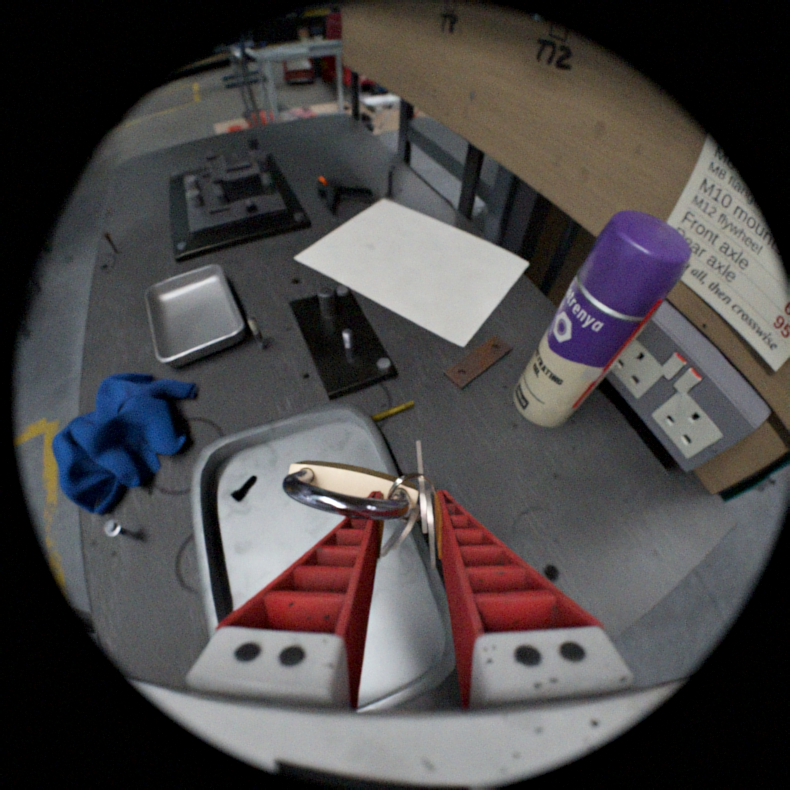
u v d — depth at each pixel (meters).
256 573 0.264
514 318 0.443
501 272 0.493
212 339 0.387
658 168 0.261
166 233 0.511
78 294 1.684
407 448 0.336
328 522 0.290
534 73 0.325
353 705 0.066
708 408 0.264
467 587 0.077
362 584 0.086
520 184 0.475
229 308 0.413
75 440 0.255
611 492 0.322
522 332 0.430
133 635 0.230
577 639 0.058
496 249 0.524
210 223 0.494
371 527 0.111
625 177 0.292
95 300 0.424
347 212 0.558
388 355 0.382
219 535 0.277
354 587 0.077
